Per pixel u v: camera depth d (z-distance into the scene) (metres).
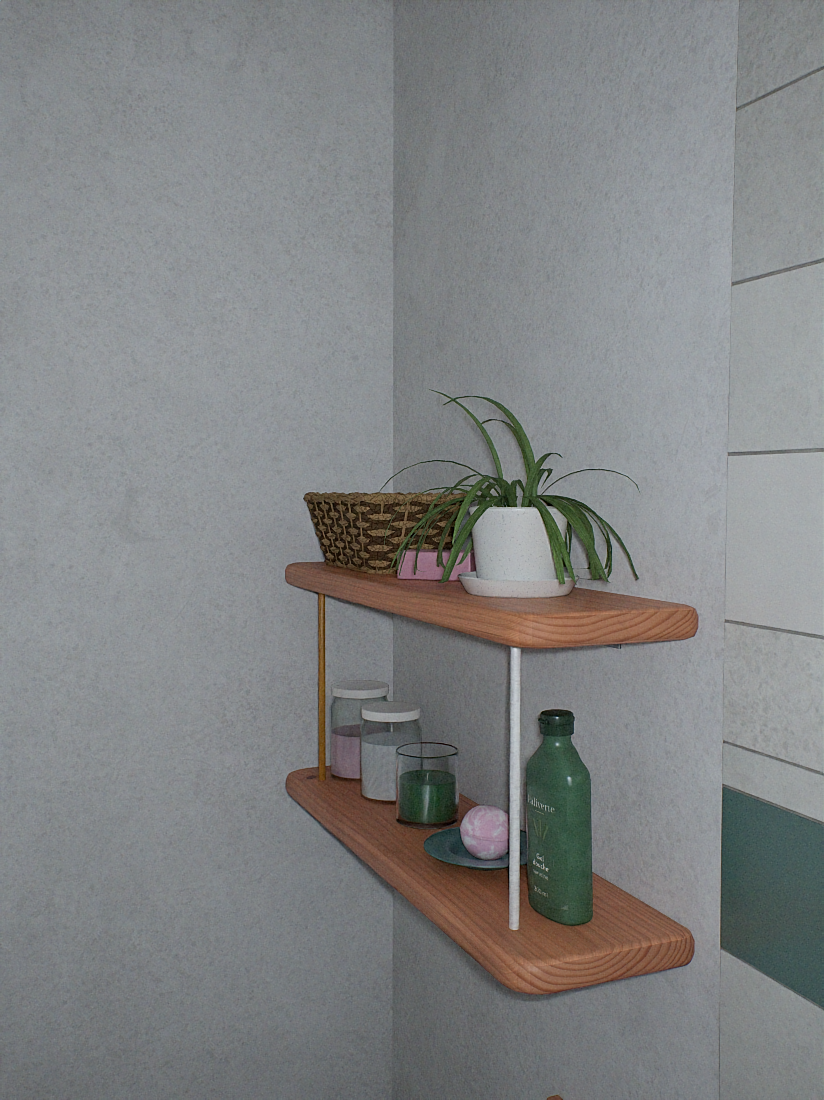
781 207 0.901
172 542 1.572
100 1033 1.568
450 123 1.491
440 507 1.082
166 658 1.577
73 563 1.518
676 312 1.043
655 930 1.030
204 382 1.578
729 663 0.970
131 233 1.527
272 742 1.648
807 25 0.873
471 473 1.452
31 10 1.462
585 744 1.207
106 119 1.506
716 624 0.998
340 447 1.667
